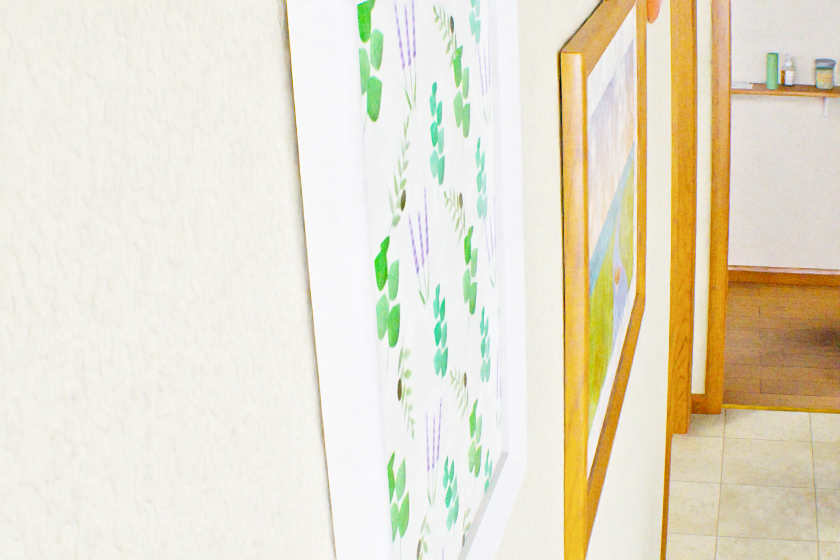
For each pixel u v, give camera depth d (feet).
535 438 2.724
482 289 1.950
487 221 1.961
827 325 15.207
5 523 0.720
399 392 1.492
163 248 0.923
